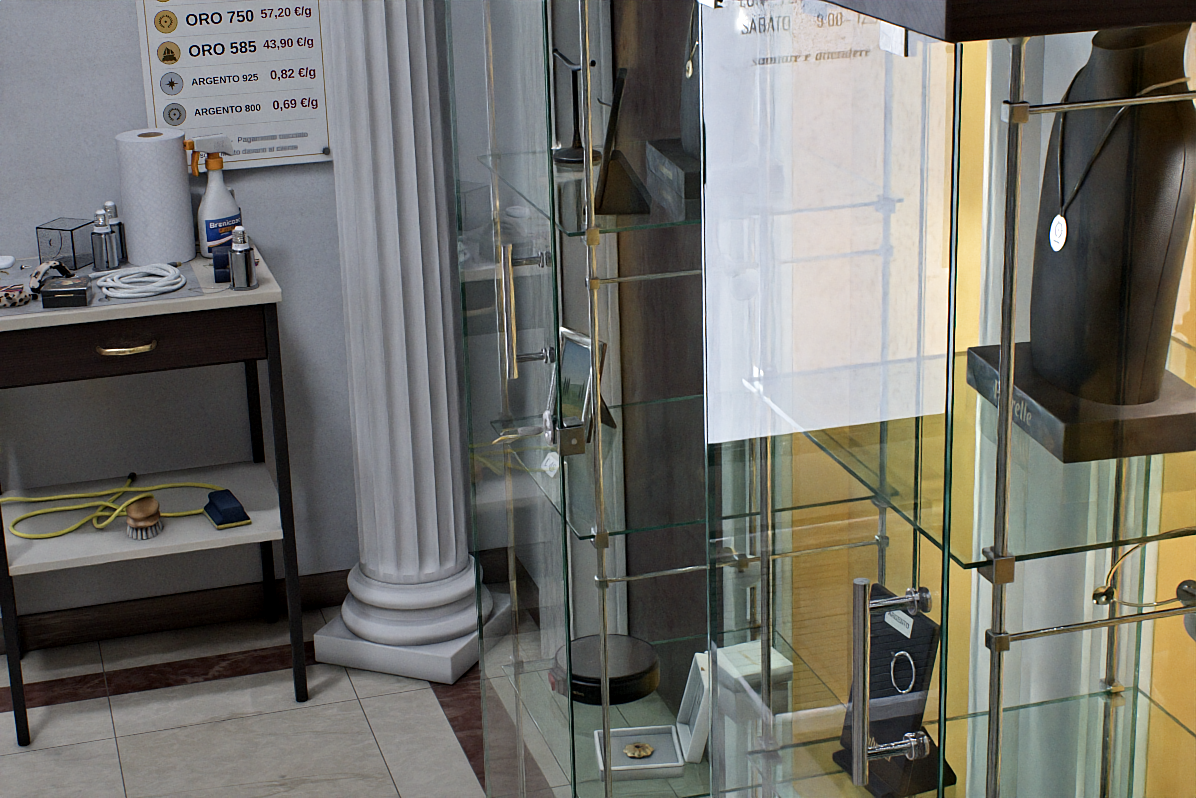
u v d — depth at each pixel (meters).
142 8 3.920
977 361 1.526
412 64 3.784
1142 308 1.382
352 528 4.362
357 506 4.103
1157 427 1.396
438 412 3.998
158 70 3.961
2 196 3.966
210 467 4.191
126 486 4.086
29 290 3.763
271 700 3.993
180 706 3.982
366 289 3.901
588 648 2.498
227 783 3.697
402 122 3.802
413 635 4.050
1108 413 1.399
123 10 3.927
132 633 4.283
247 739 3.849
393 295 3.895
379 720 3.903
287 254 4.152
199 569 4.295
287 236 4.141
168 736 3.870
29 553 3.801
